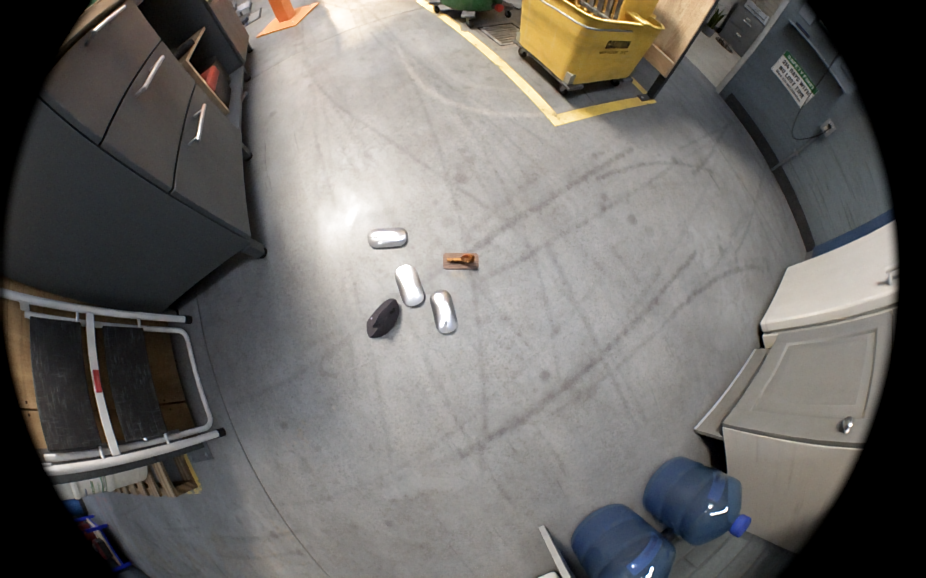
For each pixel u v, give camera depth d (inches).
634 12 20.14
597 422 24.74
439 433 25.10
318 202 31.09
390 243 29.03
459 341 27.22
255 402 25.64
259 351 27.07
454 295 28.27
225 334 27.50
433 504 23.08
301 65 38.67
